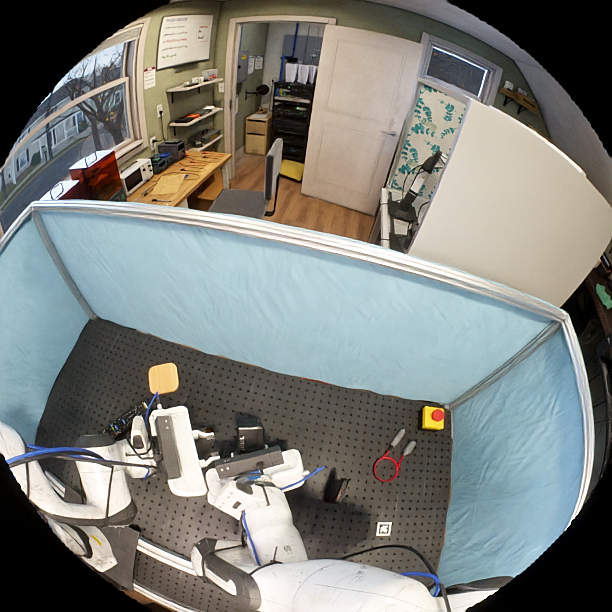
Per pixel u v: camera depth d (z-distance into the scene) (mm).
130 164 1541
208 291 627
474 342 577
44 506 141
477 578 326
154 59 1243
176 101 1823
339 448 755
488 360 629
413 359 681
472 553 424
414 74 1700
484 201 791
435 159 1287
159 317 777
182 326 794
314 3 1346
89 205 443
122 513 304
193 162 1883
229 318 696
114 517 285
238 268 551
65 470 532
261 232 436
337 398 852
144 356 842
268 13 1487
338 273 509
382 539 588
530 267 927
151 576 405
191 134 2297
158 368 817
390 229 1543
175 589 398
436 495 675
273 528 334
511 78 1398
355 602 125
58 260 642
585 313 1129
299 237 431
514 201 748
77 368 759
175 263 570
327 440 767
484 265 994
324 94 2138
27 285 529
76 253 610
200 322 741
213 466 675
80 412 671
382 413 840
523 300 423
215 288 610
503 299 433
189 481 454
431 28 1316
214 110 2183
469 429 721
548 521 251
